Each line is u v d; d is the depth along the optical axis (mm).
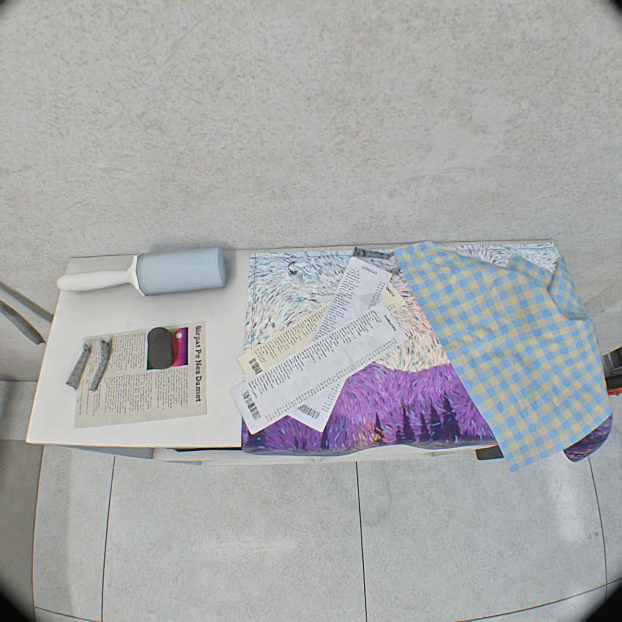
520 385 457
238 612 973
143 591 994
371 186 451
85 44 278
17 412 1232
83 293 535
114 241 534
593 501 1069
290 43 293
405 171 430
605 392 450
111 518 1086
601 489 1083
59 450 1176
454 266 521
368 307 514
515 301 486
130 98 329
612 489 1080
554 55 296
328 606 979
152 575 1015
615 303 709
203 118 356
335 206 483
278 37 287
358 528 1072
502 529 1053
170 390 470
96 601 974
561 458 1136
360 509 1095
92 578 1004
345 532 1068
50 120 341
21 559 1010
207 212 485
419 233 543
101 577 1007
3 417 1223
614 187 452
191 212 484
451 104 348
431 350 486
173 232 521
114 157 392
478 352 482
